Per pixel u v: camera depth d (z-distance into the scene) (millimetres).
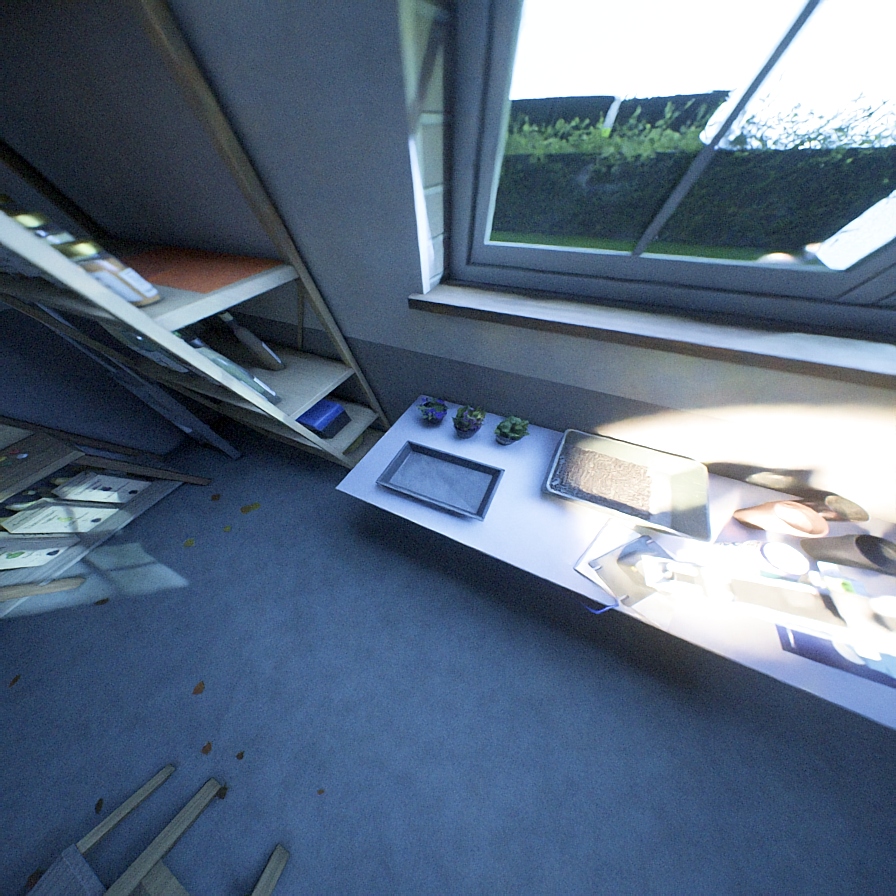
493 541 608
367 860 759
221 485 1597
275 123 353
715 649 472
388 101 292
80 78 398
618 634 1071
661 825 780
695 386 478
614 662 1016
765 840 758
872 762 841
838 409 415
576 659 1026
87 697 1003
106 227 748
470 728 918
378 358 835
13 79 441
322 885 736
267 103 336
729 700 940
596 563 552
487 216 460
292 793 841
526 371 620
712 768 844
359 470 748
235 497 1540
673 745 878
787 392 422
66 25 343
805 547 570
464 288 536
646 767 850
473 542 608
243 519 1449
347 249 497
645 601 513
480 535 618
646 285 451
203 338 1078
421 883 733
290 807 823
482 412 699
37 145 559
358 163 359
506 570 1239
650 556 489
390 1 233
